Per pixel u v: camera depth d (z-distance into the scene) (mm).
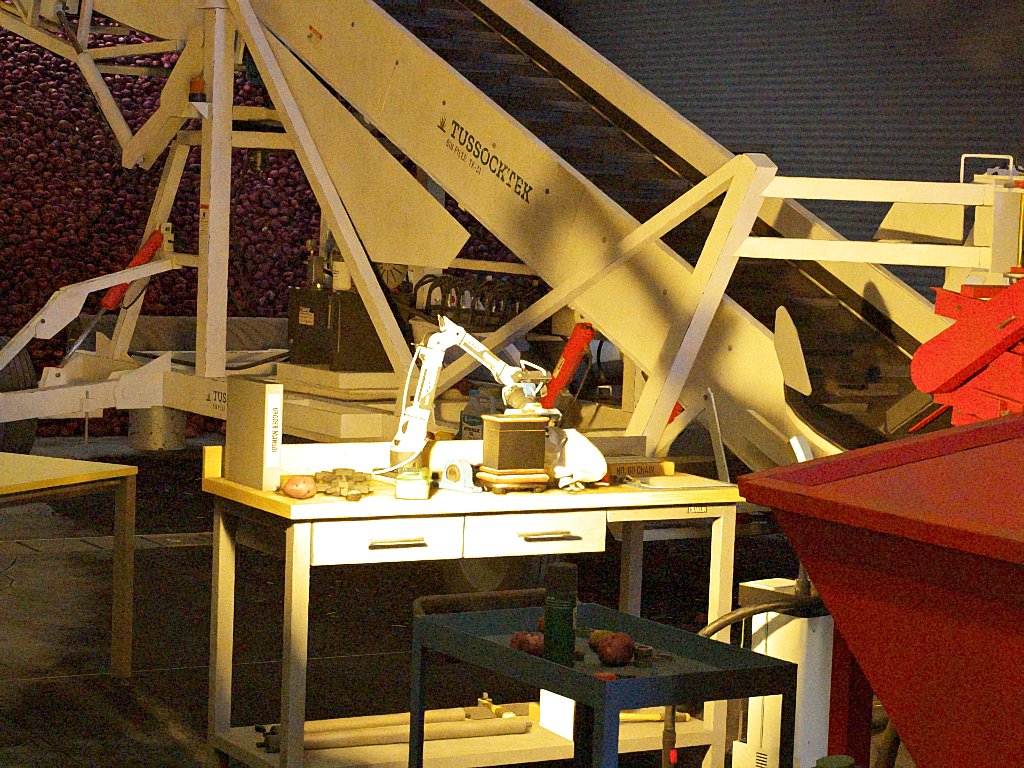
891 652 4365
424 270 13730
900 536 4212
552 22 12454
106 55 14217
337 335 12654
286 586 6677
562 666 4811
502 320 12763
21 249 17395
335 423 11448
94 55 14323
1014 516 4793
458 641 5142
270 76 12469
